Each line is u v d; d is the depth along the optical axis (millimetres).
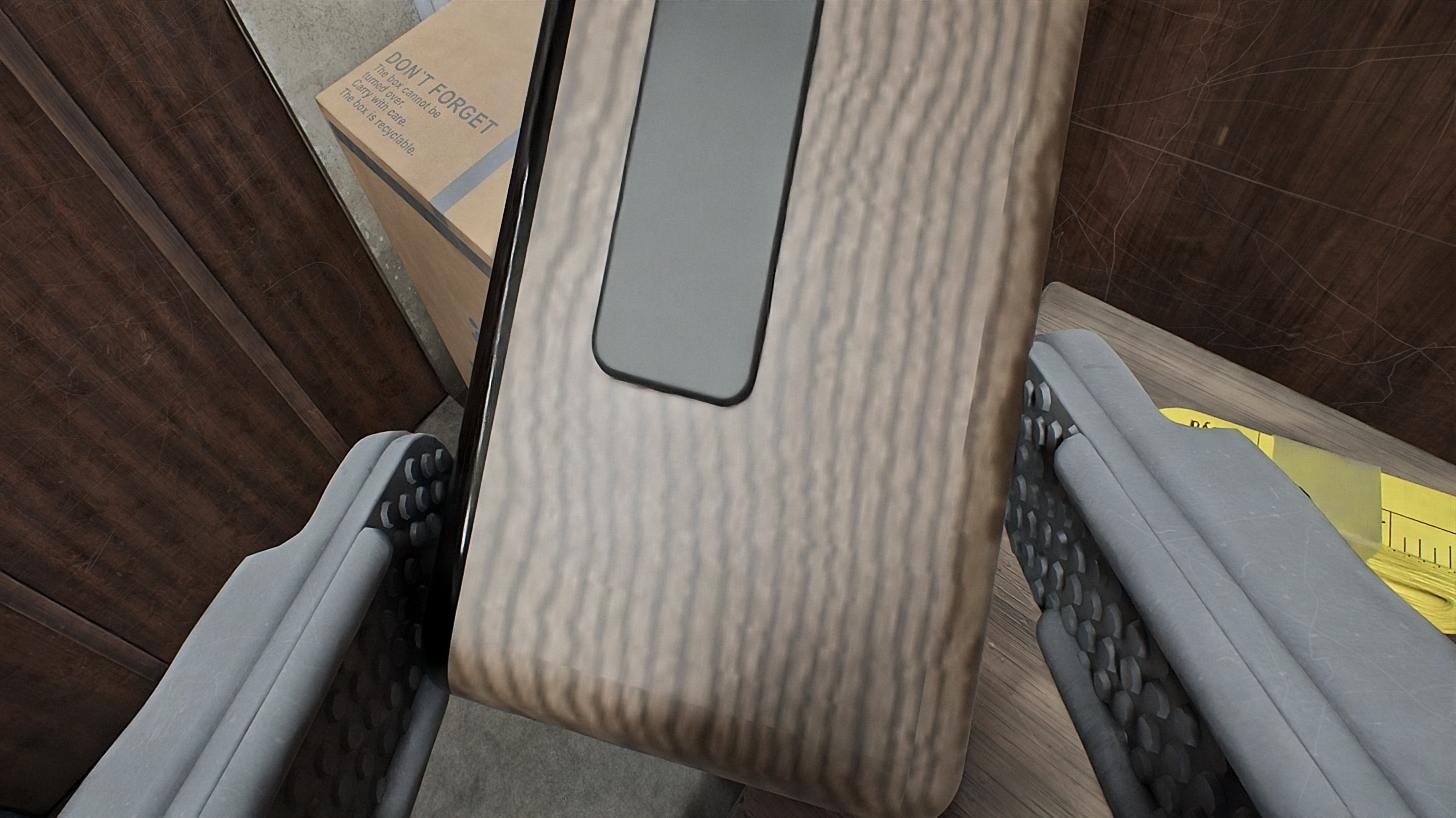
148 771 63
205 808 60
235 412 1114
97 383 948
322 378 1211
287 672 71
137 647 1138
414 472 100
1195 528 64
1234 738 51
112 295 922
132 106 859
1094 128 261
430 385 1405
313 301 1142
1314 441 234
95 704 1125
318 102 921
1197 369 254
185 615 1187
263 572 82
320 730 76
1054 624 87
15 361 869
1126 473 71
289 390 1165
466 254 790
